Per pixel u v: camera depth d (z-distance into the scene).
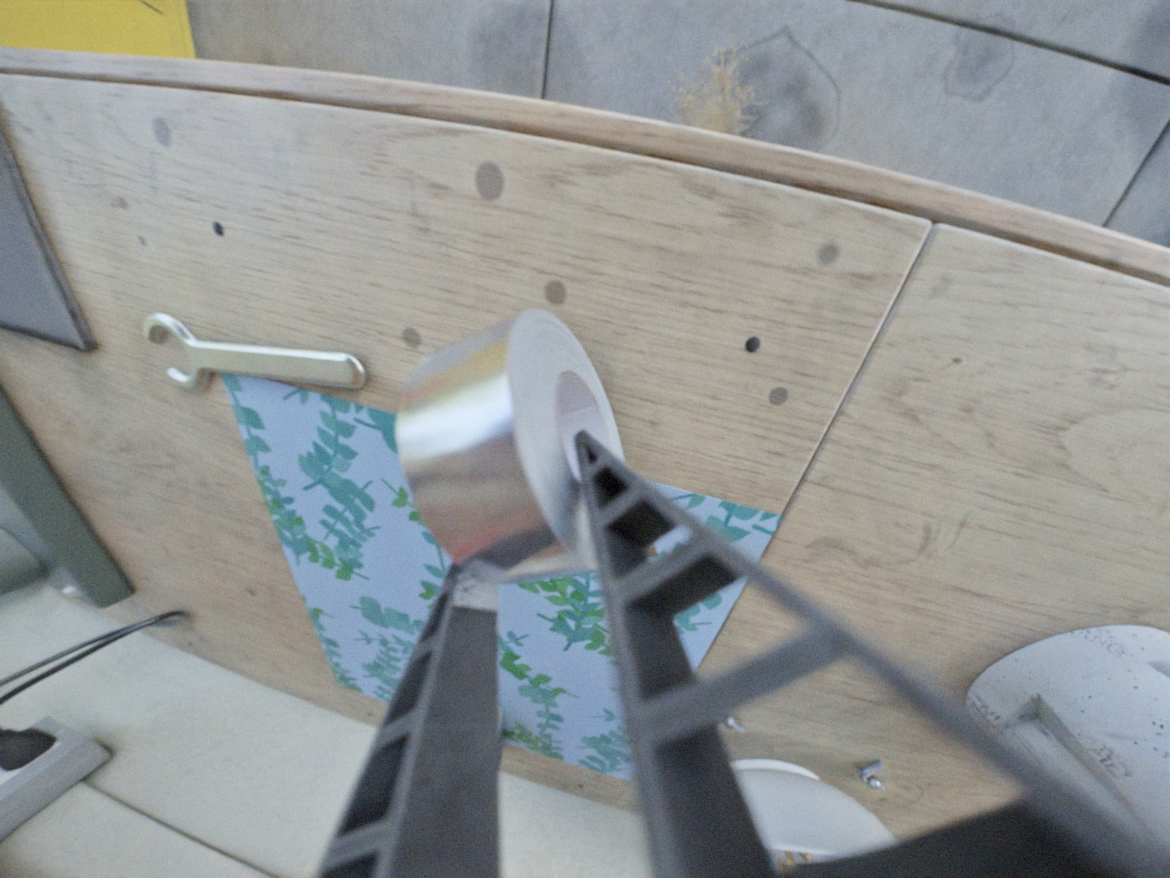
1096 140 0.623
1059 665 0.150
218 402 0.185
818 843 0.172
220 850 0.268
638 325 0.129
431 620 0.075
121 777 0.288
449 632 0.067
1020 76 0.607
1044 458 0.125
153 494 0.239
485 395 0.060
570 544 0.069
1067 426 0.118
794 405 0.133
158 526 0.259
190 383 0.177
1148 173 0.627
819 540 0.158
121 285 0.162
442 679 0.060
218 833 0.277
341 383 0.156
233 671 0.370
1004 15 0.575
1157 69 0.562
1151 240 0.671
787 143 0.721
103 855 0.240
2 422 0.222
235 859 0.266
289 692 0.363
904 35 0.614
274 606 0.278
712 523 0.162
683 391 0.138
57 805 0.254
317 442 0.183
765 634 0.191
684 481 0.156
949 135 0.666
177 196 0.136
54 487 0.255
